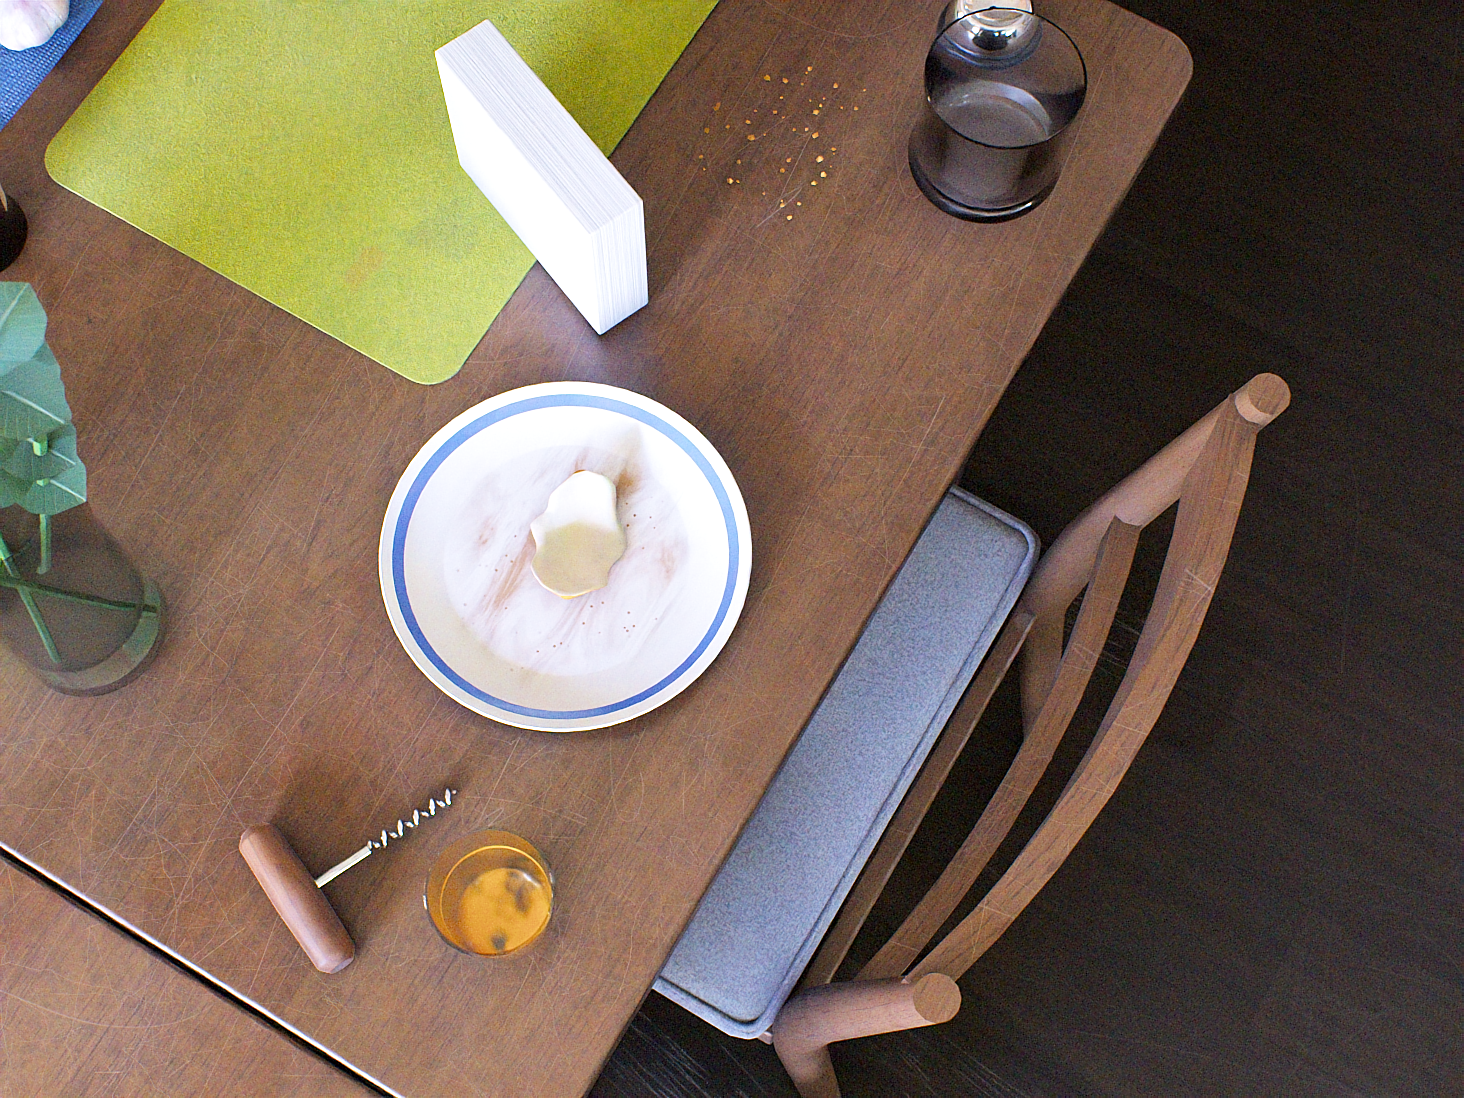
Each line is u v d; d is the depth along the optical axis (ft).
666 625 3.660
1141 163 4.021
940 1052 5.814
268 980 3.466
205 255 3.933
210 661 3.660
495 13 4.121
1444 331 6.594
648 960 3.477
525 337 3.881
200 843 3.547
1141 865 5.998
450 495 3.740
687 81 4.074
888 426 3.817
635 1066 5.801
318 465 3.791
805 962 4.434
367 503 3.764
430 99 4.052
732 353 3.869
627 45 4.095
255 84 4.064
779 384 3.847
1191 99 6.892
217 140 4.020
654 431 3.771
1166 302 6.630
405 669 3.655
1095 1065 5.802
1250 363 6.555
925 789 4.678
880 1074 5.793
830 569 3.720
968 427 3.816
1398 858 6.005
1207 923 5.940
